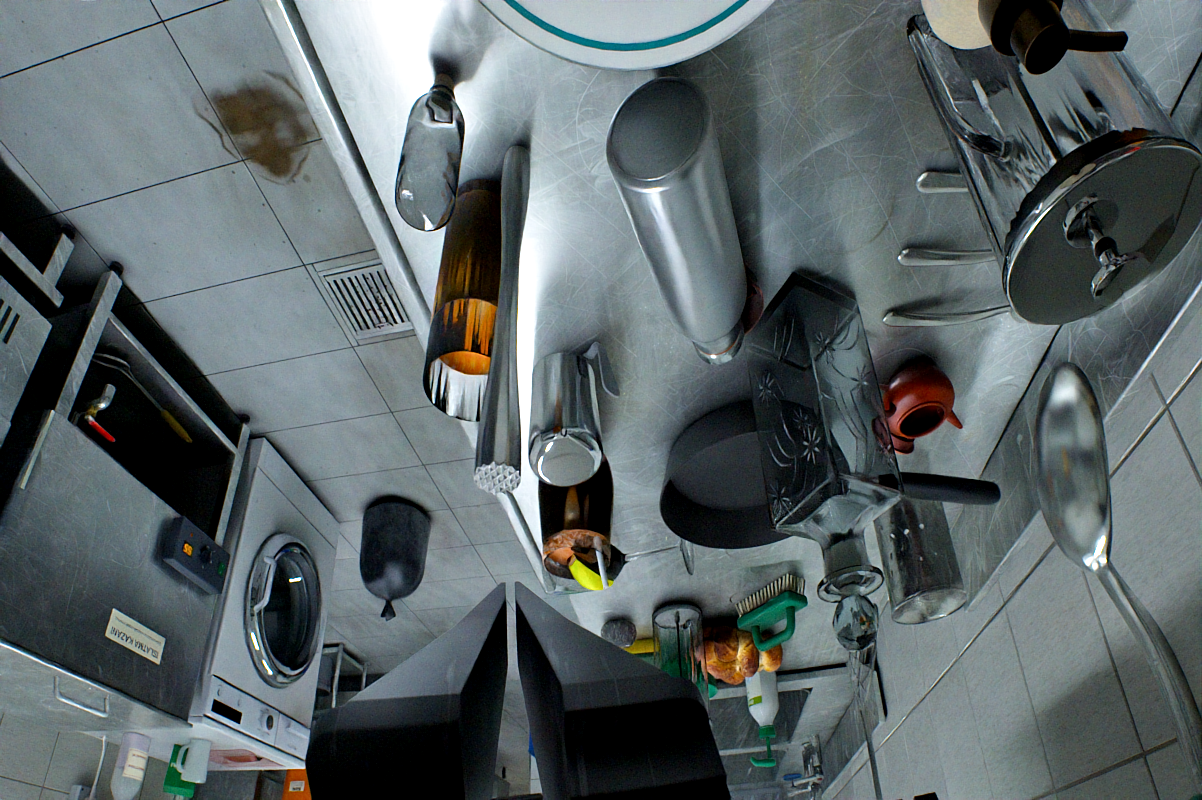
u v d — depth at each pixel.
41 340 1.483
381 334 1.981
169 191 1.564
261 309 1.880
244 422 2.241
